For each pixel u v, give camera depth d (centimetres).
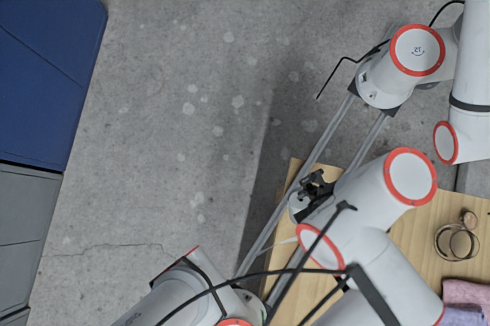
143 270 186.2
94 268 186.2
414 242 104.0
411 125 195.8
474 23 59.9
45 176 172.9
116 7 202.8
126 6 202.9
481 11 58.5
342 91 197.8
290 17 202.6
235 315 80.2
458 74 65.5
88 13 179.2
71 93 179.7
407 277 48.3
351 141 194.6
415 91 198.0
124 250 187.3
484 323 94.9
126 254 187.1
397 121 196.0
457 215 104.9
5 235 152.9
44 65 154.1
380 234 49.7
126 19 202.0
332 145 194.3
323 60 199.8
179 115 195.8
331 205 50.8
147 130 194.7
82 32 177.6
